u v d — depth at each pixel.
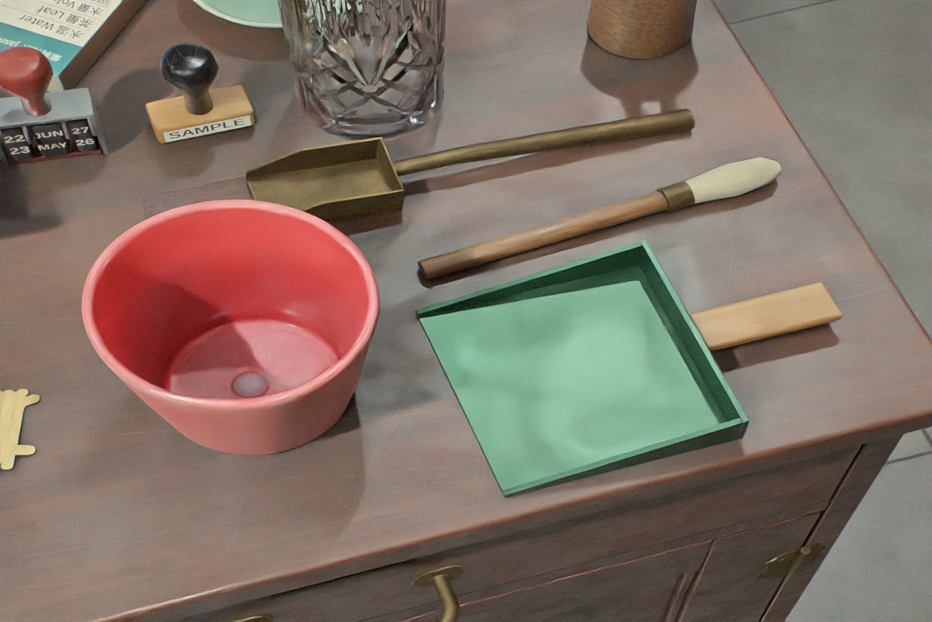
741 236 0.846
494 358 0.811
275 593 0.777
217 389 0.795
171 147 0.872
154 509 0.774
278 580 0.761
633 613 1.064
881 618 1.633
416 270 0.836
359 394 0.803
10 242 0.844
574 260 0.839
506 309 0.824
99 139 0.853
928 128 1.912
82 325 0.821
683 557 0.954
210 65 0.823
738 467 0.794
